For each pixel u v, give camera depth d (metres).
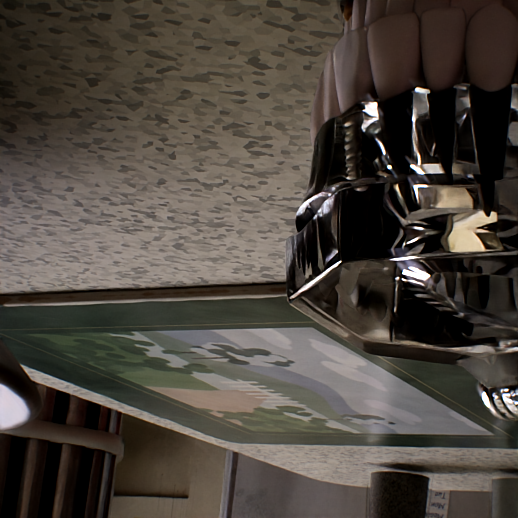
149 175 0.356
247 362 0.551
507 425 0.628
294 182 0.350
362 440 0.712
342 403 0.616
